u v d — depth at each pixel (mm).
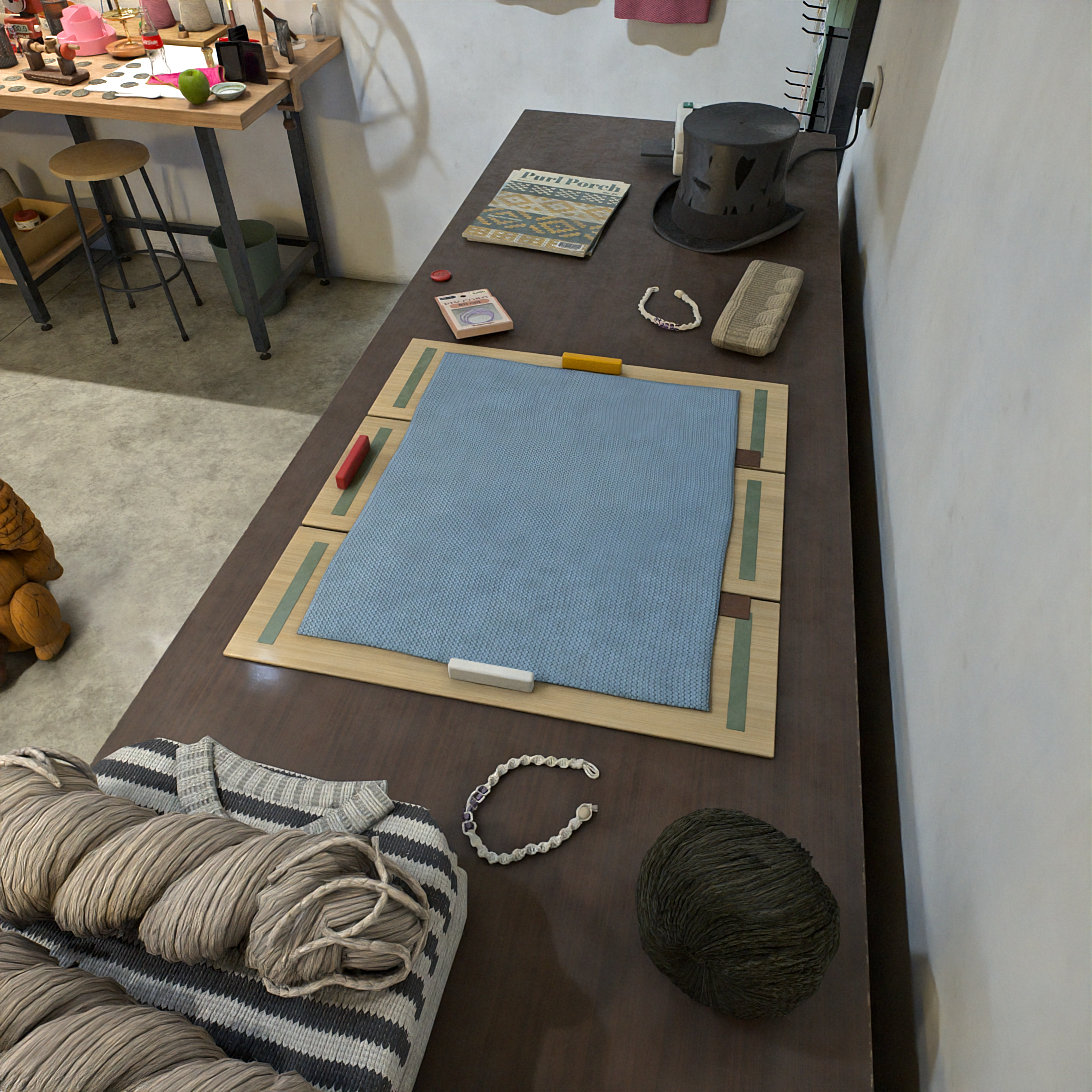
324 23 2763
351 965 482
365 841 518
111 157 2737
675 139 1590
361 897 479
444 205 3111
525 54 2700
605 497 973
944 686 717
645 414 1082
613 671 804
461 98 2835
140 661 2094
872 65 1748
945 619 742
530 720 777
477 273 1350
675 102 2704
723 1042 595
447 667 812
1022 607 585
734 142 1311
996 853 564
